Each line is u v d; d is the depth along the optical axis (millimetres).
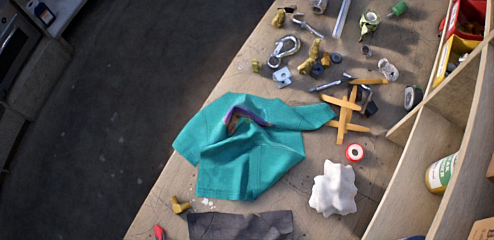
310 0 980
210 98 899
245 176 828
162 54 1967
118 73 1948
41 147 1832
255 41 943
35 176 1775
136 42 2006
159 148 1797
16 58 1515
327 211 769
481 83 332
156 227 794
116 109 1878
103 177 1761
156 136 1818
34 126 1879
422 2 973
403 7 930
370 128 856
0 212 1703
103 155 1799
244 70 918
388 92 883
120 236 1659
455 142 572
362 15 912
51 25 1758
